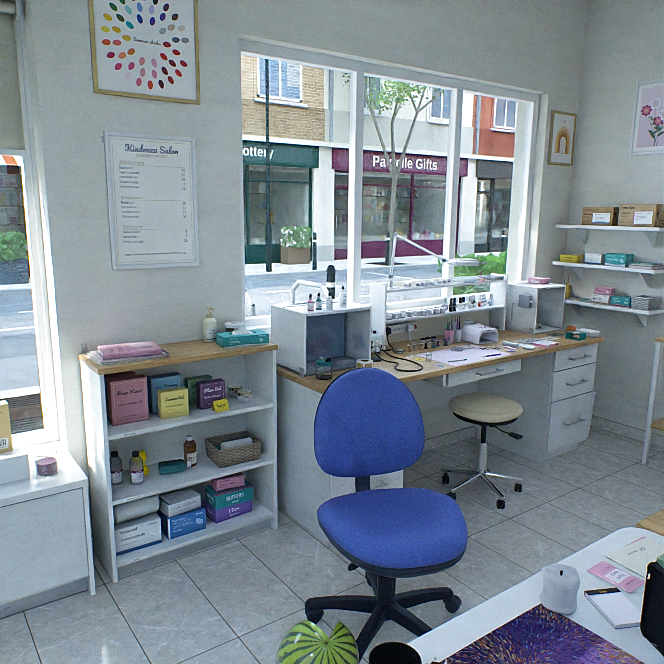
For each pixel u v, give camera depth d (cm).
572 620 119.6
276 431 288.6
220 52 272.5
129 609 237.5
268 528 298.6
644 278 395.0
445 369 303.1
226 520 289.8
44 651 214.6
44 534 230.5
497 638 114.3
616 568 136.1
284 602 242.8
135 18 248.2
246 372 303.9
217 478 288.5
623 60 399.6
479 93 382.2
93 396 246.5
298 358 288.0
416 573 188.4
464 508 320.8
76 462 266.3
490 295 393.3
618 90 404.4
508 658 109.3
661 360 400.9
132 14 247.3
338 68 318.1
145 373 275.3
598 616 121.0
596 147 421.1
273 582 255.7
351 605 226.3
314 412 279.9
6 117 239.1
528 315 389.0
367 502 223.3
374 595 247.8
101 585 252.2
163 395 260.0
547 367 365.9
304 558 273.4
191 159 271.9
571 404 379.3
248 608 238.9
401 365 308.9
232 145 283.3
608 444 410.9
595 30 412.6
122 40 246.8
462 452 394.6
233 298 297.1
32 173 244.8
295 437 296.3
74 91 240.9
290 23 289.9
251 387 301.2
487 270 717.3
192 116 270.1
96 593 247.0
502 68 378.1
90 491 269.7
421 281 360.8
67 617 232.4
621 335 421.3
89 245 254.1
